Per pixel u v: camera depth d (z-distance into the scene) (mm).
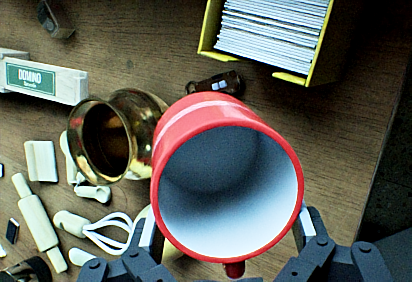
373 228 1163
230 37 378
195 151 294
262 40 364
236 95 483
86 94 555
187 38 505
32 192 746
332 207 446
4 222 818
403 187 1103
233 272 237
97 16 579
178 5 503
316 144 442
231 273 238
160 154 205
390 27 383
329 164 438
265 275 509
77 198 679
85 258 685
